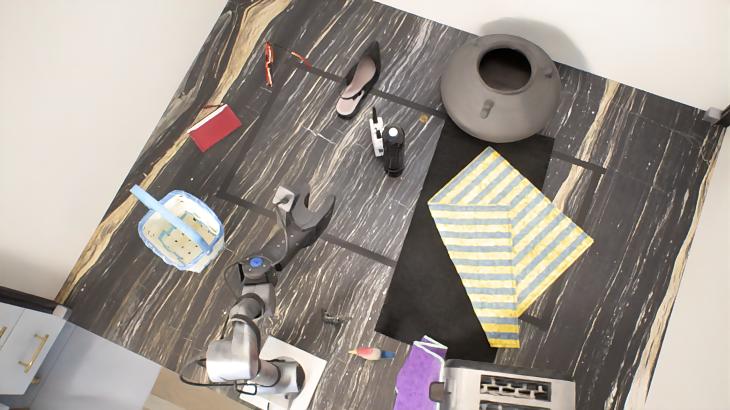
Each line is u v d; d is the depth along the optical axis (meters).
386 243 1.540
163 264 1.558
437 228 1.540
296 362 1.335
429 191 1.572
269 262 1.254
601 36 1.503
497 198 1.551
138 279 1.550
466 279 1.476
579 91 1.638
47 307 1.493
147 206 1.470
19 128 1.222
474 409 1.240
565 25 1.520
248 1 1.789
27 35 1.154
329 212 1.365
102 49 1.362
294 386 1.312
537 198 1.545
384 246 1.538
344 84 1.686
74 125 1.370
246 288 1.217
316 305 1.503
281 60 1.721
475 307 1.459
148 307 1.526
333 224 1.564
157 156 1.652
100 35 1.339
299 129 1.652
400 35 1.724
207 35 1.756
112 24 1.362
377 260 1.528
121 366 2.285
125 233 1.590
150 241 1.480
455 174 1.582
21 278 1.399
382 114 1.651
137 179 1.635
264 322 1.497
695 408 1.149
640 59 1.521
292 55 1.724
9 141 1.211
